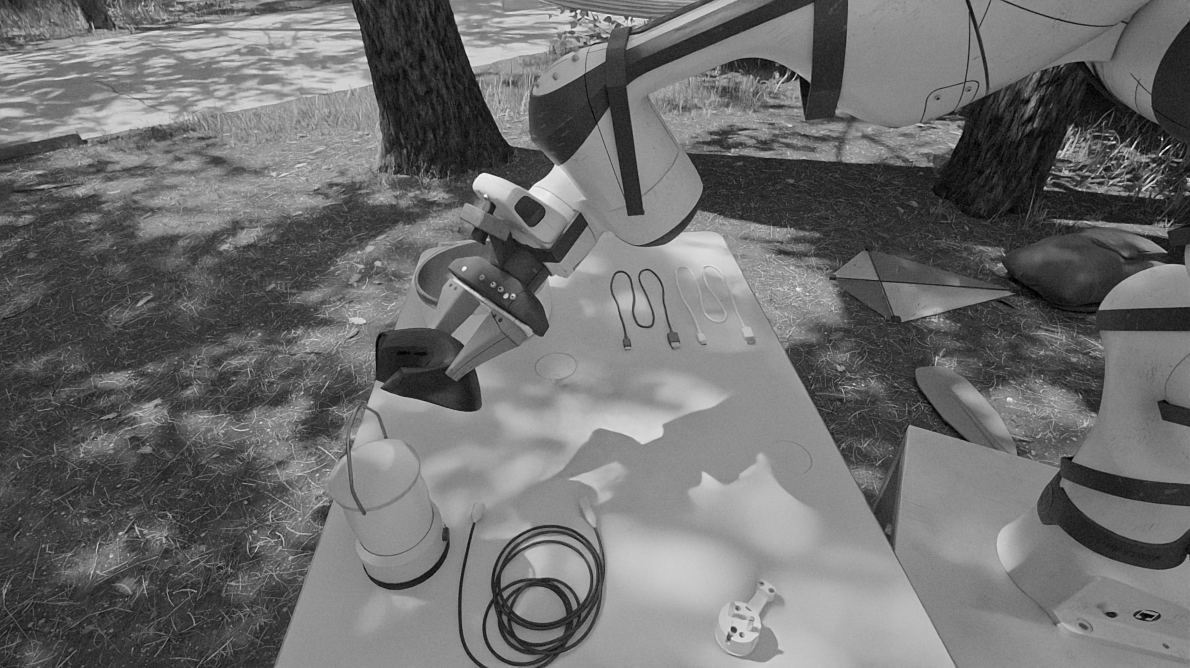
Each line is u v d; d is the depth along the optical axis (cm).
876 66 37.4
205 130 418.6
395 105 314.5
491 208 52.8
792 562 57.1
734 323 89.9
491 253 56.0
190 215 298.4
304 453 163.4
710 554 58.1
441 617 53.6
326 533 61.3
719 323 90.0
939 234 259.9
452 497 64.6
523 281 55.4
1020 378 181.4
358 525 50.1
